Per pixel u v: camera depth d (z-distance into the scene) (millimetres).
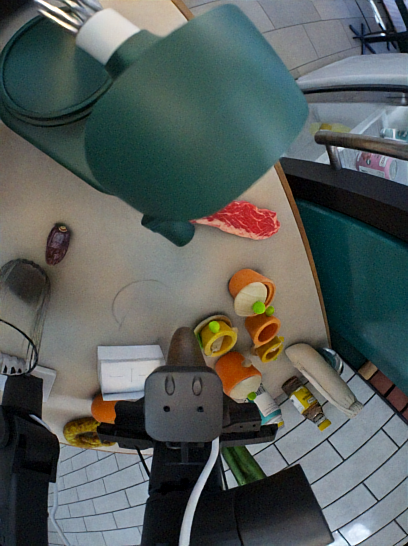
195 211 68
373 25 854
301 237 332
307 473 456
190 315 310
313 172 303
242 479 379
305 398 555
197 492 85
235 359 374
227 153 55
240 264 303
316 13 752
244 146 54
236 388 335
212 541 54
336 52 977
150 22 119
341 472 401
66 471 849
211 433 111
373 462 364
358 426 471
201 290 296
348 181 250
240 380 334
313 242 433
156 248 241
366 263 309
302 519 52
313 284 411
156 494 94
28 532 60
